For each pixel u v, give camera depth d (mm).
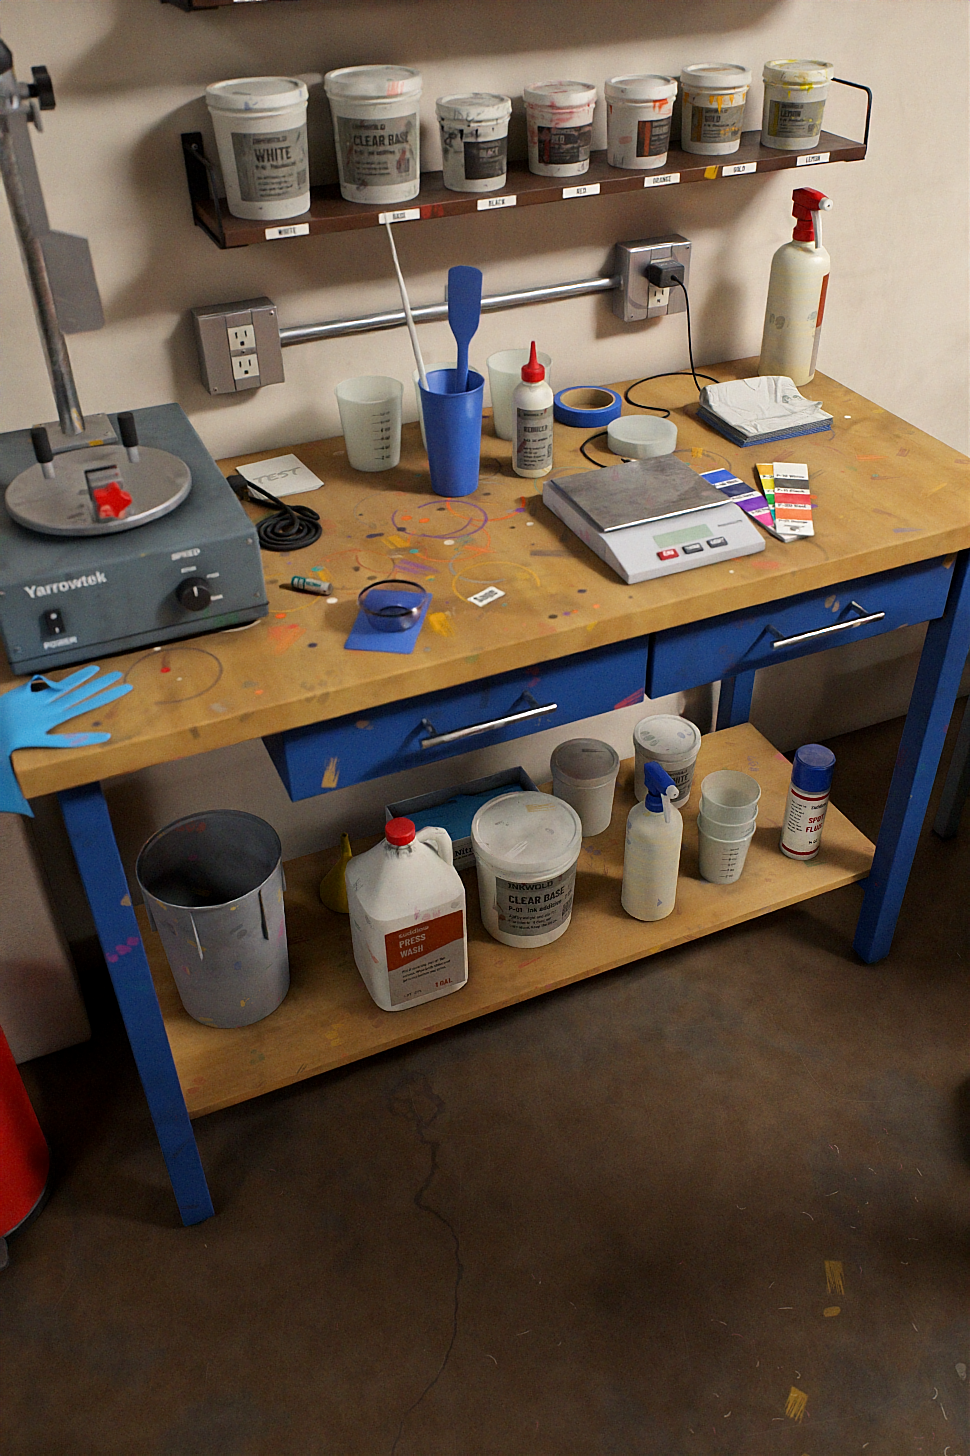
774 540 1553
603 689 1535
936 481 1674
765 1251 1765
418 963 1809
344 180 1539
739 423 1779
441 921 1778
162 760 1278
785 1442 1564
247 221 1486
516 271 1793
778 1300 1708
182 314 1635
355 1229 1801
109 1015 2118
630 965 2189
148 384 1668
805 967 2180
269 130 1428
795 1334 1671
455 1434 1577
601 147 1742
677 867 1954
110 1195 1850
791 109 1690
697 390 1929
